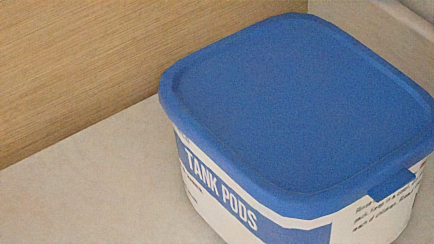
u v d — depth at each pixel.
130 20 0.568
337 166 0.431
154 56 0.596
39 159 0.547
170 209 0.516
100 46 0.565
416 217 0.505
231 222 0.474
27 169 0.542
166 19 0.585
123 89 0.595
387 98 0.463
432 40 0.535
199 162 0.471
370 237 0.468
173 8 0.583
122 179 0.533
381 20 0.565
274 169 0.431
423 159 0.457
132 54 0.584
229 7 0.612
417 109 0.457
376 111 0.457
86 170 0.539
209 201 0.486
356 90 0.468
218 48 0.493
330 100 0.464
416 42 0.546
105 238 0.503
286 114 0.457
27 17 0.521
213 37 0.619
